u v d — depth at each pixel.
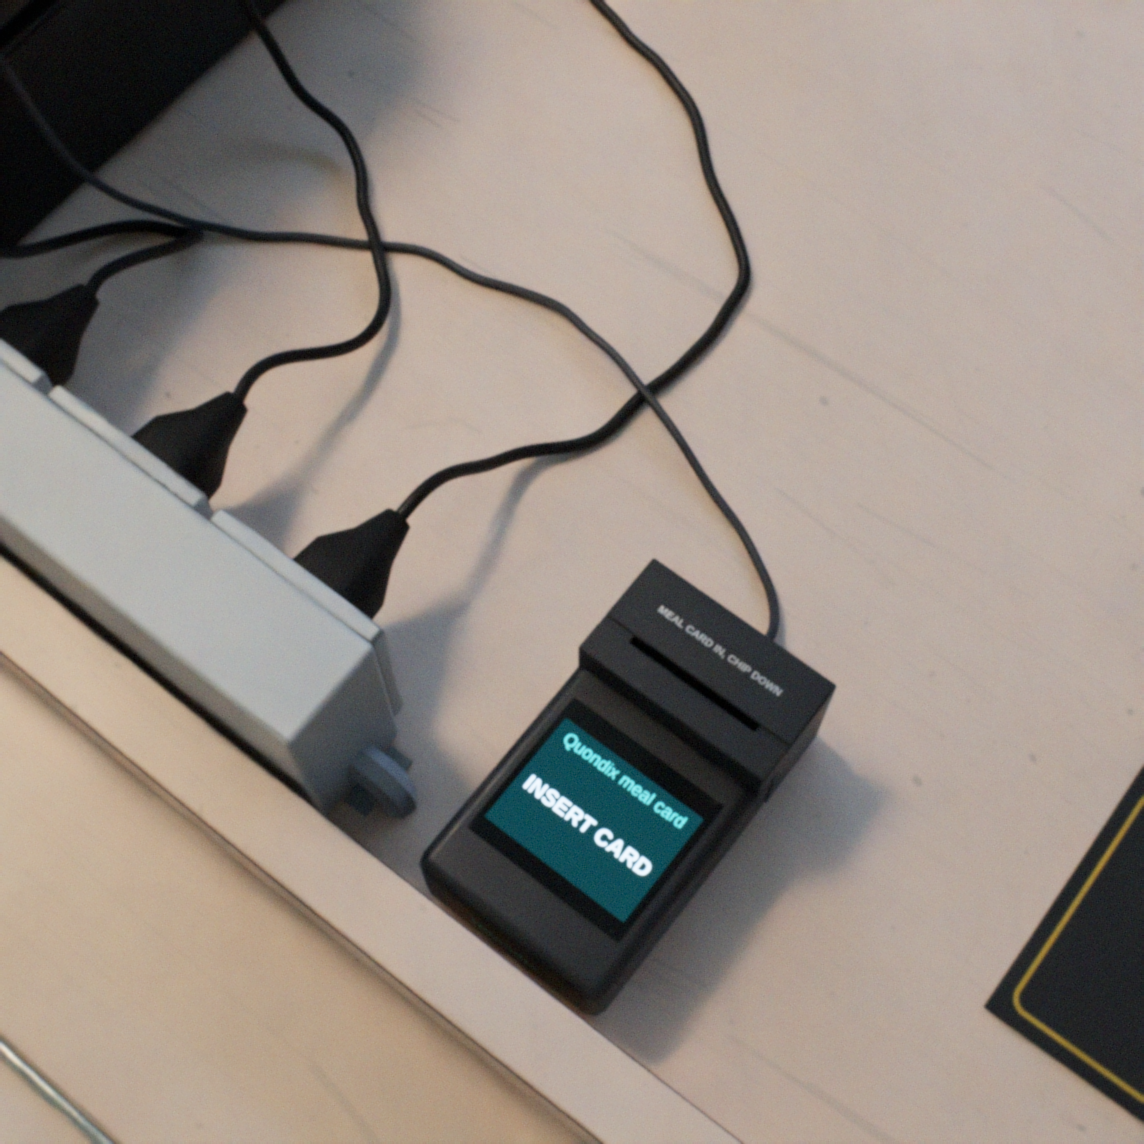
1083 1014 0.645
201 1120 0.631
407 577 0.725
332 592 0.625
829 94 0.835
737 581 0.724
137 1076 0.638
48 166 0.773
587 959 0.611
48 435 0.645
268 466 0.748
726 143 0.822
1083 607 0.719
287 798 0.638
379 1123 0.631
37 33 0.714
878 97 0.834
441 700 0.702
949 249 0.796
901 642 0.712
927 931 0.661
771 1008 0.649
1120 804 0.680
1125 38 0.852
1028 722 0.697
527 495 0.741
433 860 0.627
